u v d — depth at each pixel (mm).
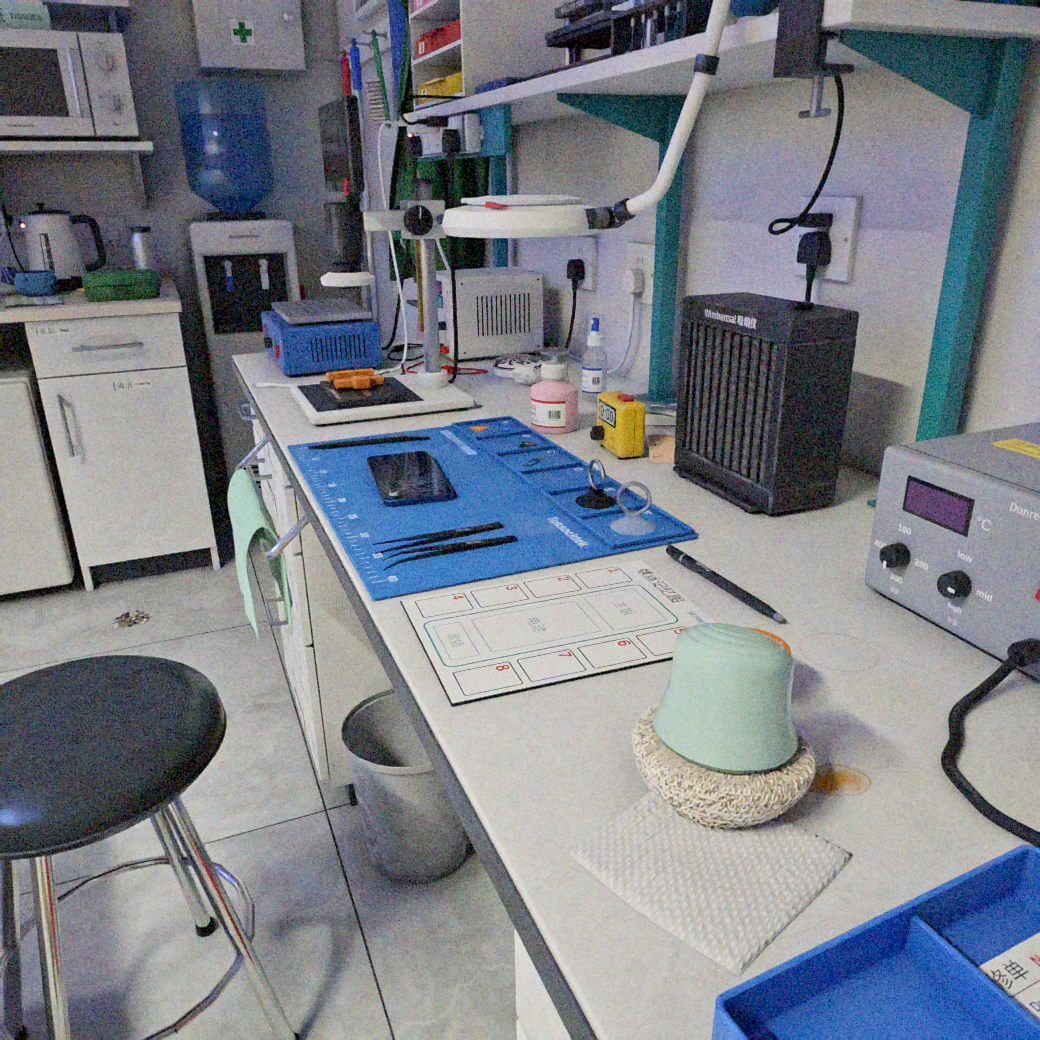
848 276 901
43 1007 1198
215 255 2604
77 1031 1163
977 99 680
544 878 393
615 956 353
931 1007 325
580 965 349
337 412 1129
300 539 1361
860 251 888
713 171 1094
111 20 2454
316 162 2925
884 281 865
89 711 941
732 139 1049
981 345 774
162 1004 1200
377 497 861
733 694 401
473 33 1275
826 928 365
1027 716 506
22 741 893
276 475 1380
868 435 919
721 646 402
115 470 2327
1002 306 748
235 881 1168
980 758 470
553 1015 440
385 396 1162
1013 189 722
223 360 2704
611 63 873
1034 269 716
